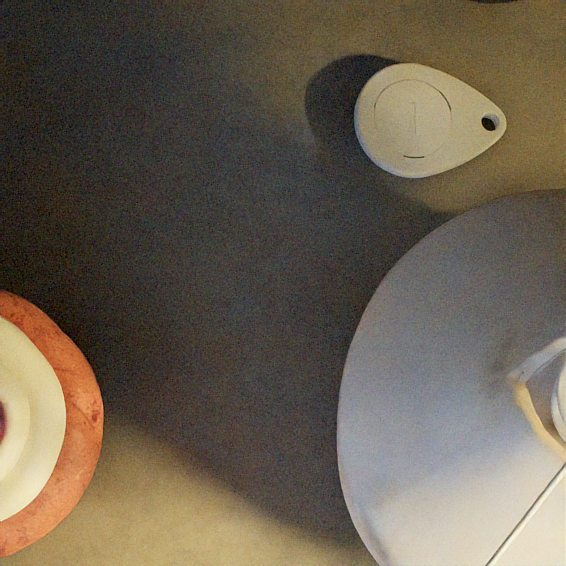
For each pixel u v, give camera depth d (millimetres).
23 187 421
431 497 312
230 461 418
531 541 305
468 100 419
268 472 418
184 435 418
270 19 426
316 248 422
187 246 421
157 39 425
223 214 422
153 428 418
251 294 421
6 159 421
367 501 322
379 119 413
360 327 327
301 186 423
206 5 426
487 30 428
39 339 368
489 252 319
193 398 419
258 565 416
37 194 421
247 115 424
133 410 418
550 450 293
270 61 425
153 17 425
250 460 418
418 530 316
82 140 422
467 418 303
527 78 427
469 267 318
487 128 426
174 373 419
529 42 428
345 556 417
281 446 419
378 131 412
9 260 419
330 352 421
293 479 418
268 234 422
